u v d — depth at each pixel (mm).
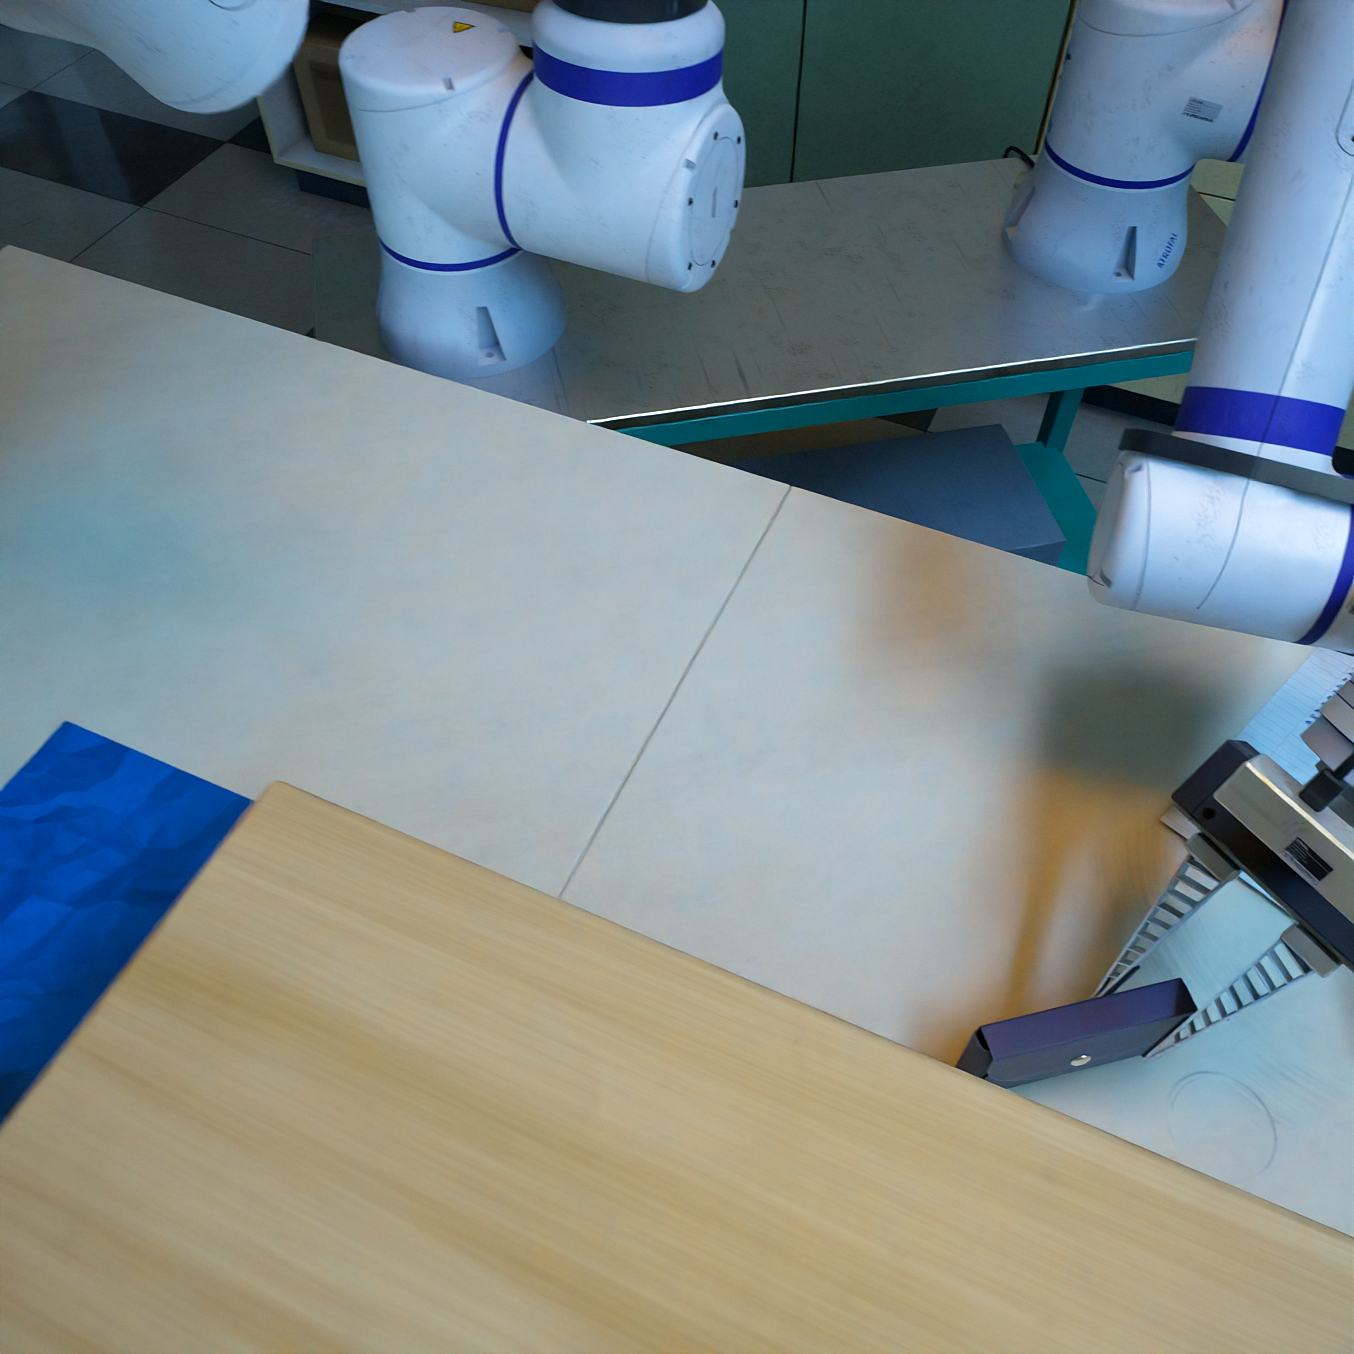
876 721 878
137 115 2877
